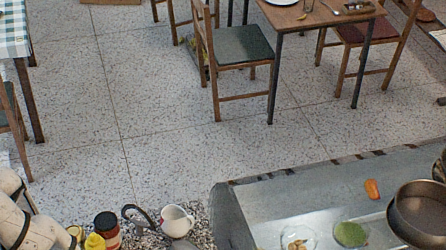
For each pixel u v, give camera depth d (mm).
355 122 3701
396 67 4165
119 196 3179
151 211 1908
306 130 3630
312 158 3445
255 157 3437
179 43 4314
